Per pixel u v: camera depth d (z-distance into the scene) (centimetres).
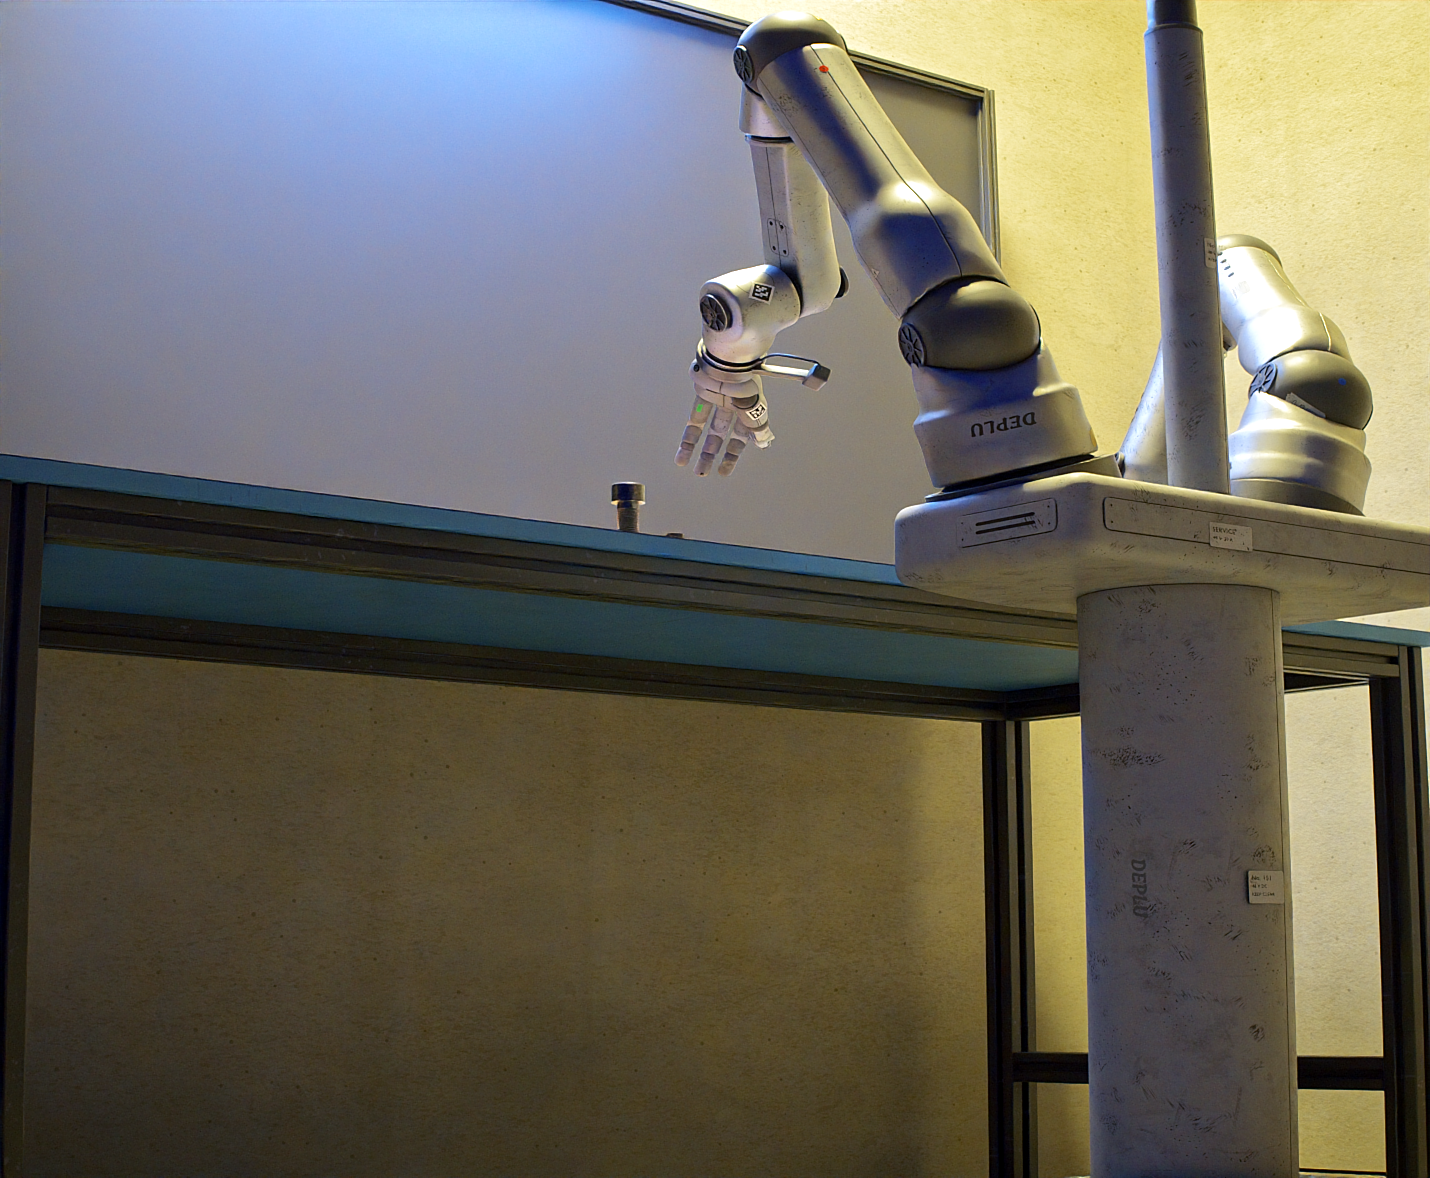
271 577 251.4
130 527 206.8
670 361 336.0
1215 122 417.4
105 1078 282.3
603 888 328.0
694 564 242.2
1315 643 297.1
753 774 346.0
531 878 321.6
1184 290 227.5
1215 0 420.6
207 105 299.2
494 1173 310.6
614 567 236.5
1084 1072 334.6
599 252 331.8
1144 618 218.5
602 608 273.4
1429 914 302.2
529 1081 316.1
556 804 325.9
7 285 279.5
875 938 354.0
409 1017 307.5
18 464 200.5
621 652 310.6
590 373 327.6
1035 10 407.9
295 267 303.1
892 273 218.6
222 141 299.6
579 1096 320.1
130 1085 284.0
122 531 206.3
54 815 284.4
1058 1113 369.3
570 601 268.2
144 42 295.2
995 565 210.3
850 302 357.7
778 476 344.0
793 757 350.7
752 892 342.4
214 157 298.6
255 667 303.3
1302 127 403.2
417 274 313.7
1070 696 347.3
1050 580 216.2
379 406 307.1
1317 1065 306.7
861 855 355.0
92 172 288.3
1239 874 213.3
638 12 343.0
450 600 267.2
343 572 222.5
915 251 217.5
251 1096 292.8
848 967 350.2
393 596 264.3
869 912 354.1
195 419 291.4
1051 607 232.2
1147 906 213.5
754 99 235.5
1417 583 226.7
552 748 327.0
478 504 313.5
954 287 216.4
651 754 336.3
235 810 298.3
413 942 309.7
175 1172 285.2
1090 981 218.2
